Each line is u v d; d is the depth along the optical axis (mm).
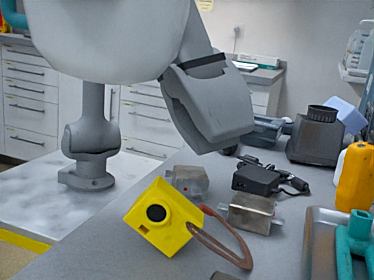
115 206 467
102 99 793
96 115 792
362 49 1469
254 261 391
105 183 828
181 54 471
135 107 2209
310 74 2392
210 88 455
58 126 2426
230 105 454
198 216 375
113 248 384
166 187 373
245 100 463
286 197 552
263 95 1948
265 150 754
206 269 369
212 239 358
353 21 2243
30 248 662
